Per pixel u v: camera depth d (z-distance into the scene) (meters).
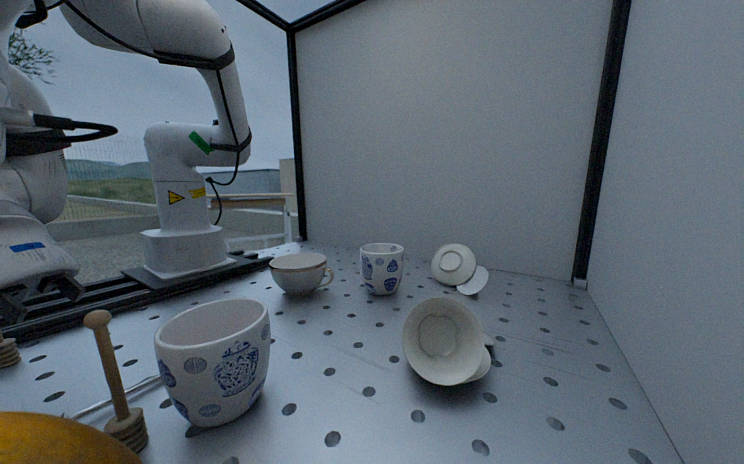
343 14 0.665
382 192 0.692
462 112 0.553
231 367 0.185
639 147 0.299
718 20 0.186
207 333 0.238
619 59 0.401
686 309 0.186
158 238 0.448
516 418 0.206
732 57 0.168
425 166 0.617
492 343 0.279
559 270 0.507
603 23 0.418
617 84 0.408
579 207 0.474
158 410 0.214
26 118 0.145
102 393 0.232
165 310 0.386
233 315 0.248
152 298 0.411
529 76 0.481
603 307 0.362
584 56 0.436
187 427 0.199
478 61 0.521
